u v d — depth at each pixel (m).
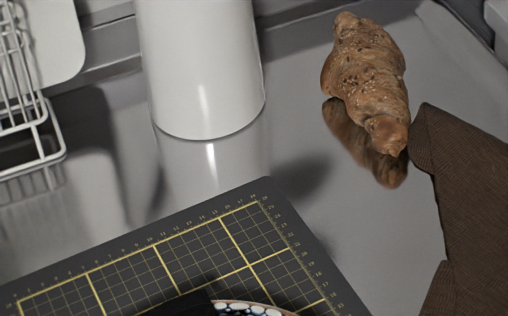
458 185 0.687
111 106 0.795
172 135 0.759
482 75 0.779
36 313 0.640
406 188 0.697
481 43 0.804
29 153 0.762
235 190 0.708
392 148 0.702
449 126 0.712
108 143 0.762
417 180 0.702
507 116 0.742
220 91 0.728
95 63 0.821
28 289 0.656
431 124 0.715
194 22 0.687
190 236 0.679
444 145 0.706
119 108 0.792
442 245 0.655
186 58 0.706
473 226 0.660
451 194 0.682
